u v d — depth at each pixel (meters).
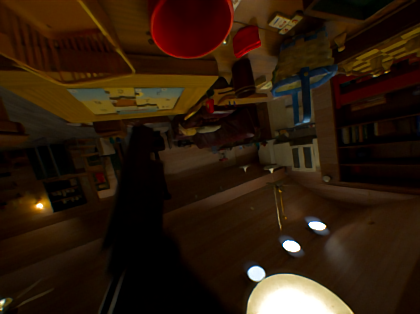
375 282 1.943
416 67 1.544
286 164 6.356
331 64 0.352
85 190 4.532
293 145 6.042
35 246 3.680
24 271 2.980
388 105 1.769
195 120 2.539
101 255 3.573
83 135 3.591
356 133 1.896
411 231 2.570
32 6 0.198
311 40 0.359
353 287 2.022
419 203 3.341
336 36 0.425
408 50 0.396
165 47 0.207
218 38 0.213
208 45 0.225
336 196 5.248
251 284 3.084
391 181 1.787
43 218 4.114
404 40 0.407
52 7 0.204
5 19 0.184
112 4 0.219
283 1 0.275
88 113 0.480
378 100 1.671
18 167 3.873
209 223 4.479
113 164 7.261
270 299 0.695
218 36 0.212
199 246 3.874
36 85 0.292
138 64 0.327
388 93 1.619
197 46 0.229
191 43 0.228
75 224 4.240
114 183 7.488
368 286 1.933
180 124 3.168
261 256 3.734
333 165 2.442
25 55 0.251
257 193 5.718
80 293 2.962
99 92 0.367
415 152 1.679
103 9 0.223
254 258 3.686
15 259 3.417
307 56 0.364
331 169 2.482
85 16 0.225
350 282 2.125
